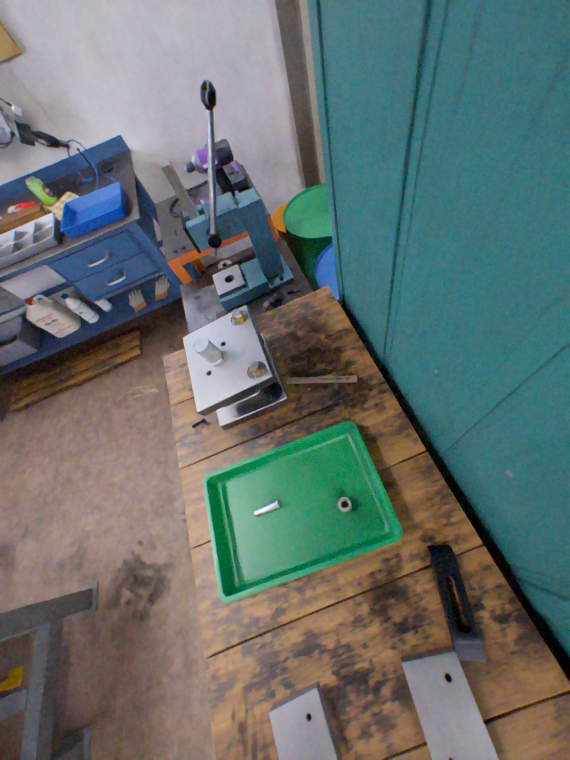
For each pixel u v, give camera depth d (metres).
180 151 1.697
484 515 0.457
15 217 1.429
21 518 1.704
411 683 0.376
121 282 1.543
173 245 1.123
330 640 0.425
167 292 2.067
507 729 0.359
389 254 0.386
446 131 0.227
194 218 0.796
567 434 0.235
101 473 1.720
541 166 0.174
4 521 1.720
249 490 0.541
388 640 0.412
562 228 0.176
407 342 0.466
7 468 1.887
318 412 0.584
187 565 1.393
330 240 1.203
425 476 0.491
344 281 0.672
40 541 1.615
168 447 1.698
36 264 1.347
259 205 0.813
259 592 0.470
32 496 1.754
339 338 0.651
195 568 0.506
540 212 0.184
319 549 0.474
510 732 0.357
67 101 1.424
